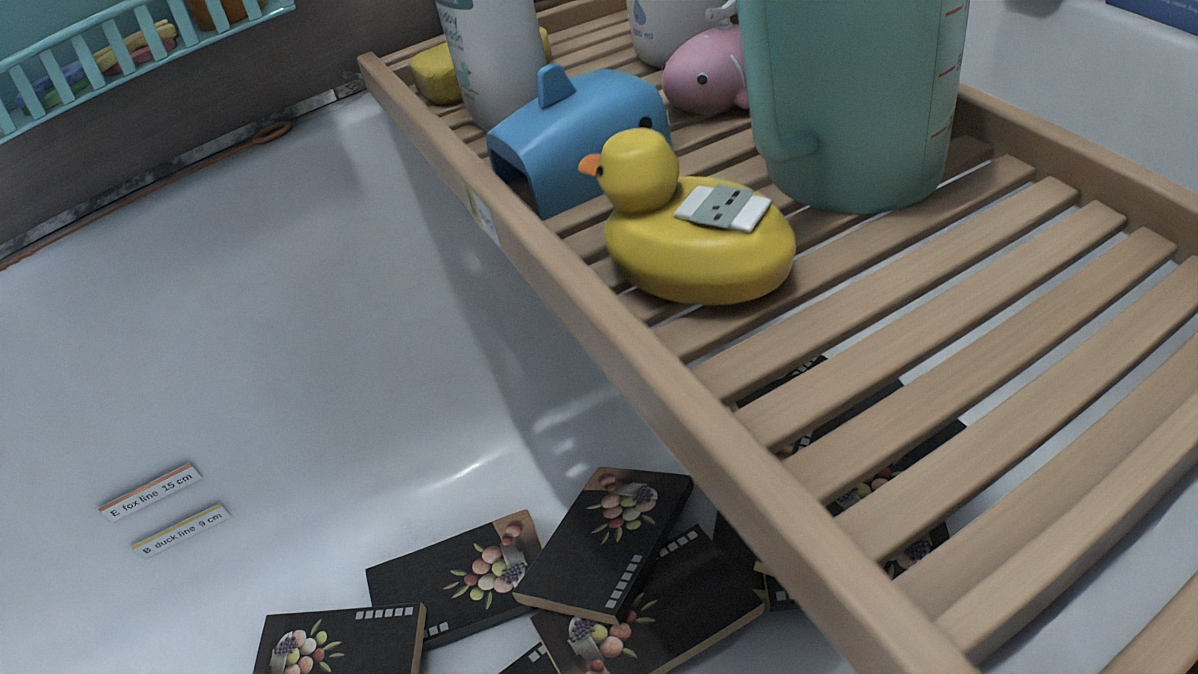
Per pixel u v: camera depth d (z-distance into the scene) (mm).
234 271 633
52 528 654
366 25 637
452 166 438
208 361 661
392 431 791
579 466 811
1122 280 300
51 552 664
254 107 629
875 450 262
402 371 763
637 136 322
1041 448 710
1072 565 198
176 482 696
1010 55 669
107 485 665
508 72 456
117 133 579
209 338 651
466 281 748
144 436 663
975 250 332
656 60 533
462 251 730
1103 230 327
